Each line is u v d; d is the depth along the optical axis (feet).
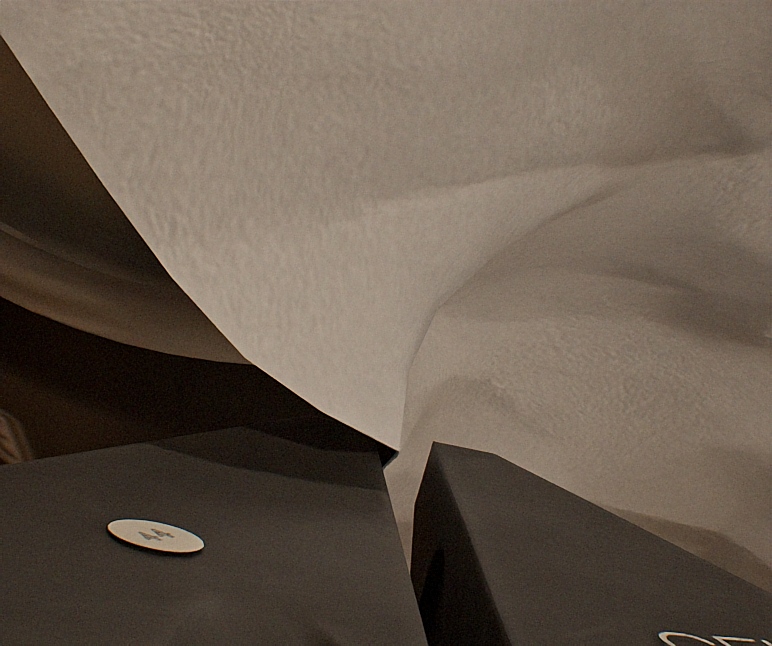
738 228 0.413
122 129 0.336
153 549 0.295
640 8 0.350
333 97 0.335
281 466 0.365
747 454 0.493
